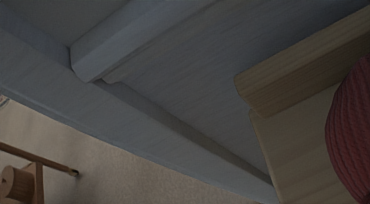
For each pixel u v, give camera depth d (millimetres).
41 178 1277
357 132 153
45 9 161
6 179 1201
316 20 220
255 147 385
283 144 235
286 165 228
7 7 151
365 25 181
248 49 232
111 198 1357
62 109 209
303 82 214
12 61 162
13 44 152
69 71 183
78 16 172
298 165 223
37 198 1206
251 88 209
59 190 1554
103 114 226
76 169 1500
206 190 1148
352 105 162
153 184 1273
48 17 166
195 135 307
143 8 164
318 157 218
